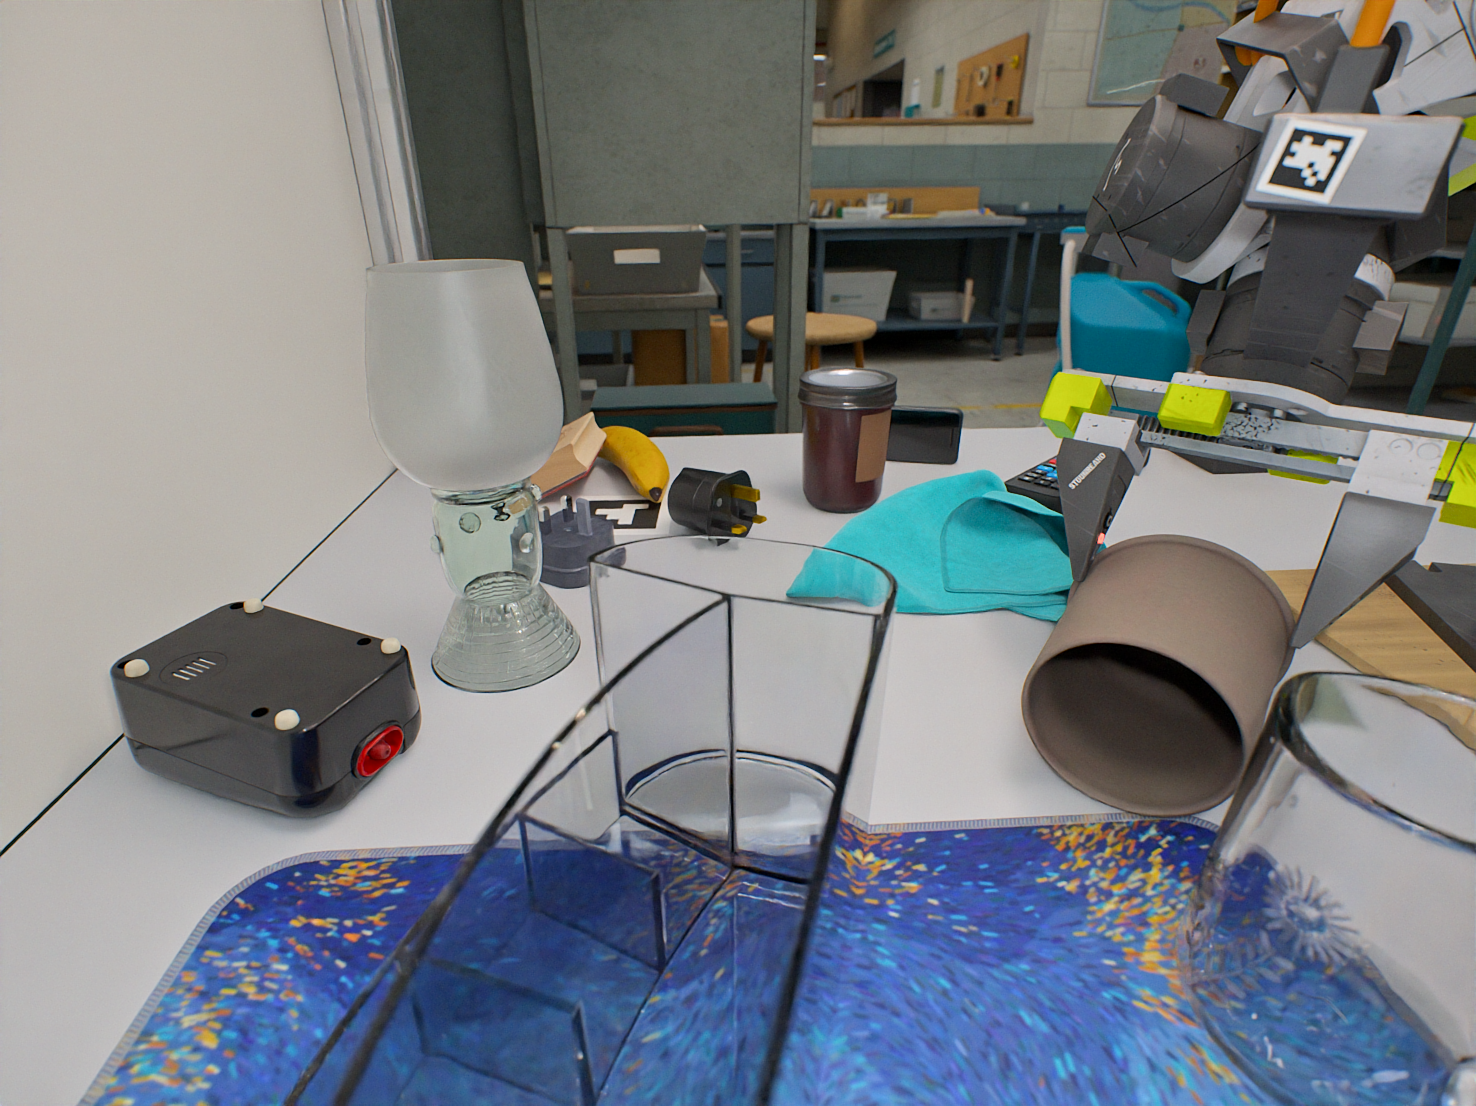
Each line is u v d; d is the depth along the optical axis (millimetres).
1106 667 365
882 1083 209
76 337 333
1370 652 385
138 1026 225
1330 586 286
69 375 329
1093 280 2641
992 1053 215
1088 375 359
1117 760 320
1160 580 301
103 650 342
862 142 4729
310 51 553
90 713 334
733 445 741
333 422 570
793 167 1301
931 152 4784
